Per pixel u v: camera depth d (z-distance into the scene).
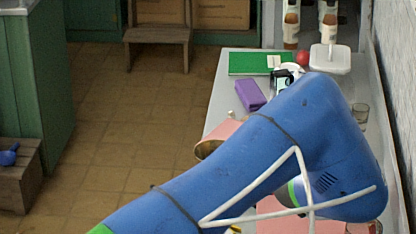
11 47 3.020
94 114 3.833
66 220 3.043
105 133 3.664
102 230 0.877
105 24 4.544
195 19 4.517
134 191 3.229
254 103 2.093
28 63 3.049
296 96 0.984
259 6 4.406
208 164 0.942
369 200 1.015
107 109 3.879
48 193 3.214
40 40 3.133
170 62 4.367
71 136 3.640
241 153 0.941
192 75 4.214
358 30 2.820
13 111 3.176
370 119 2.064
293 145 0.953
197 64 4.339
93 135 3.648
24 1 2.935
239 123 2.001
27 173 3.081
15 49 3.023
